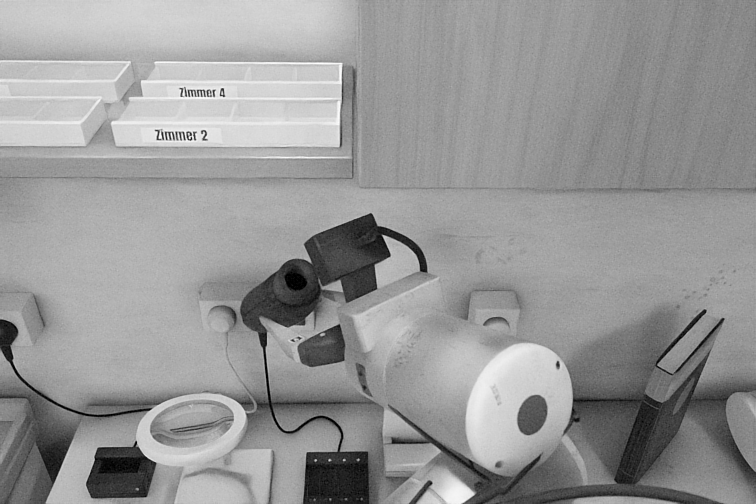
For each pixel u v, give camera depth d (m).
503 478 0.513
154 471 0.991
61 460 1.176
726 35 0.474
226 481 0.953
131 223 0.900
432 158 0.523
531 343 0.484
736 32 0.473
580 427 1.073
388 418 0.991
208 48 0.769
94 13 0.743
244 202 0.887
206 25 0.754
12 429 0.994
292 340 0.691
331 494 0.950
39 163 0.582
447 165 0.527
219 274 0.953
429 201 0.893
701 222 0.924
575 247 0.943
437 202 0.895
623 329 1.034
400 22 0.463
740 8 0.463
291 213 0.898
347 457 0.988
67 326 1.001
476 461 0.476
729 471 1.008
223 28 0.756
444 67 0.482
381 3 0.455
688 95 0.499
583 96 0.497
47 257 0.928
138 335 1.015
